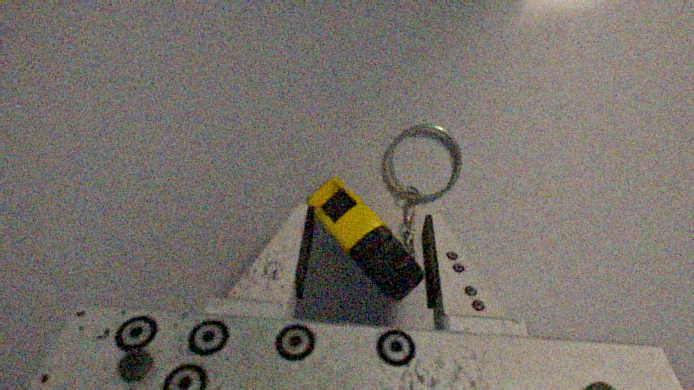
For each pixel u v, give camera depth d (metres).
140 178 0.167
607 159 0.178
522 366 0.089
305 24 0.172
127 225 0.167
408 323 0.173
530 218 0.176
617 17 0.179
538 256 0.176
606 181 0.178
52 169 0.166
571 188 0.177
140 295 0.167
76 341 0.087
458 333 0.094
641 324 0.179
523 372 0.088
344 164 0.172
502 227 0.176
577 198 0.178
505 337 0.094
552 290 0.177
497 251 0.175
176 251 0.168
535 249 0.176
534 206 0.176
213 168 0.169
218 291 0.169
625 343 0.095
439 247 0.142
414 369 0.087
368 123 0.173
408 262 0.132
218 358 0.086
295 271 0.131
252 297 0.122
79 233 0.166
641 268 0.179
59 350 0.085
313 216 0.155
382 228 0.129
